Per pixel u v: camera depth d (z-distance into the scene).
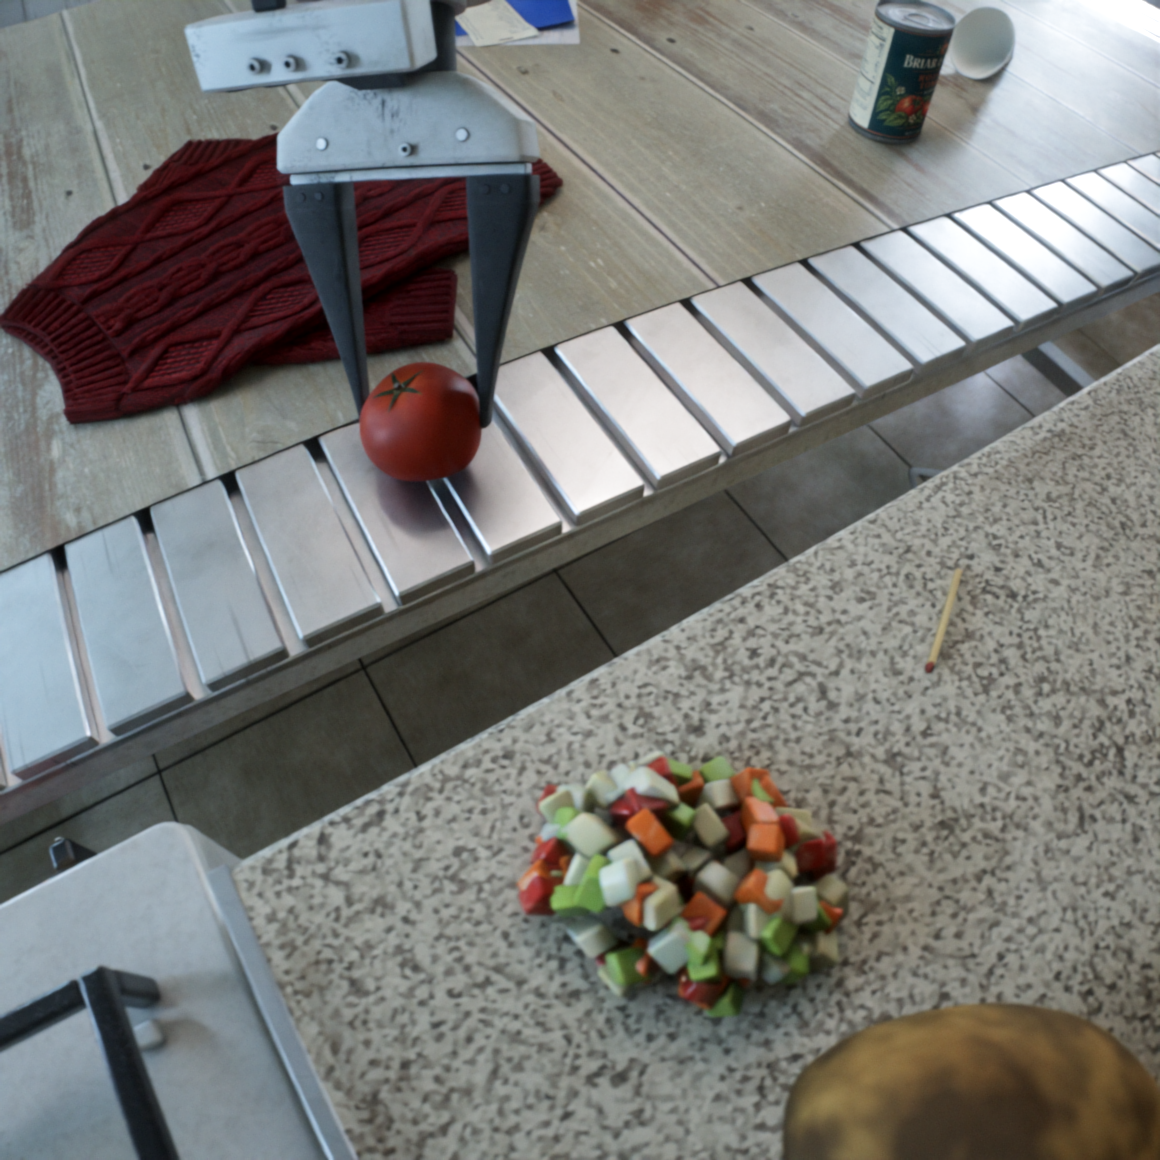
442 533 0.415
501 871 0.211
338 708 1.151
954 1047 0.146
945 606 0.253
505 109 0.329
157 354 0.473
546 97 0.669
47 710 0.356
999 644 0.250
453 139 0.337
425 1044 0.187
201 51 0.265
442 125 0.335
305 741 1.122
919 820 0.219
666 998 0.194
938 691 0.241
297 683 0.427
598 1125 0.177
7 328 0.496
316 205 0.368
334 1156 0.171
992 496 0.283
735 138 0.636
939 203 0.595
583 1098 0.181
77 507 0.420
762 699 0.239
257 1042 0.208
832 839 0.204
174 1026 0.209
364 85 0.320
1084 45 0.806
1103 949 0.198
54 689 0.362
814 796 0.223
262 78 0.269
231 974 0.218
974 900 0.206
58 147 0.637
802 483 1.390
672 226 0.562
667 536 1.324
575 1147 0.175
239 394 0.466
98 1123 0.194
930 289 0.535
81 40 0.768
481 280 0.372
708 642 0.249
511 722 0.234
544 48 0.728
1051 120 0.691
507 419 0.464
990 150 0.649
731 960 0.181
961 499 0.281
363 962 0.197
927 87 0.601
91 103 0.682
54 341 0.486
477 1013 0.191
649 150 0.621
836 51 0.747
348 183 0.372
